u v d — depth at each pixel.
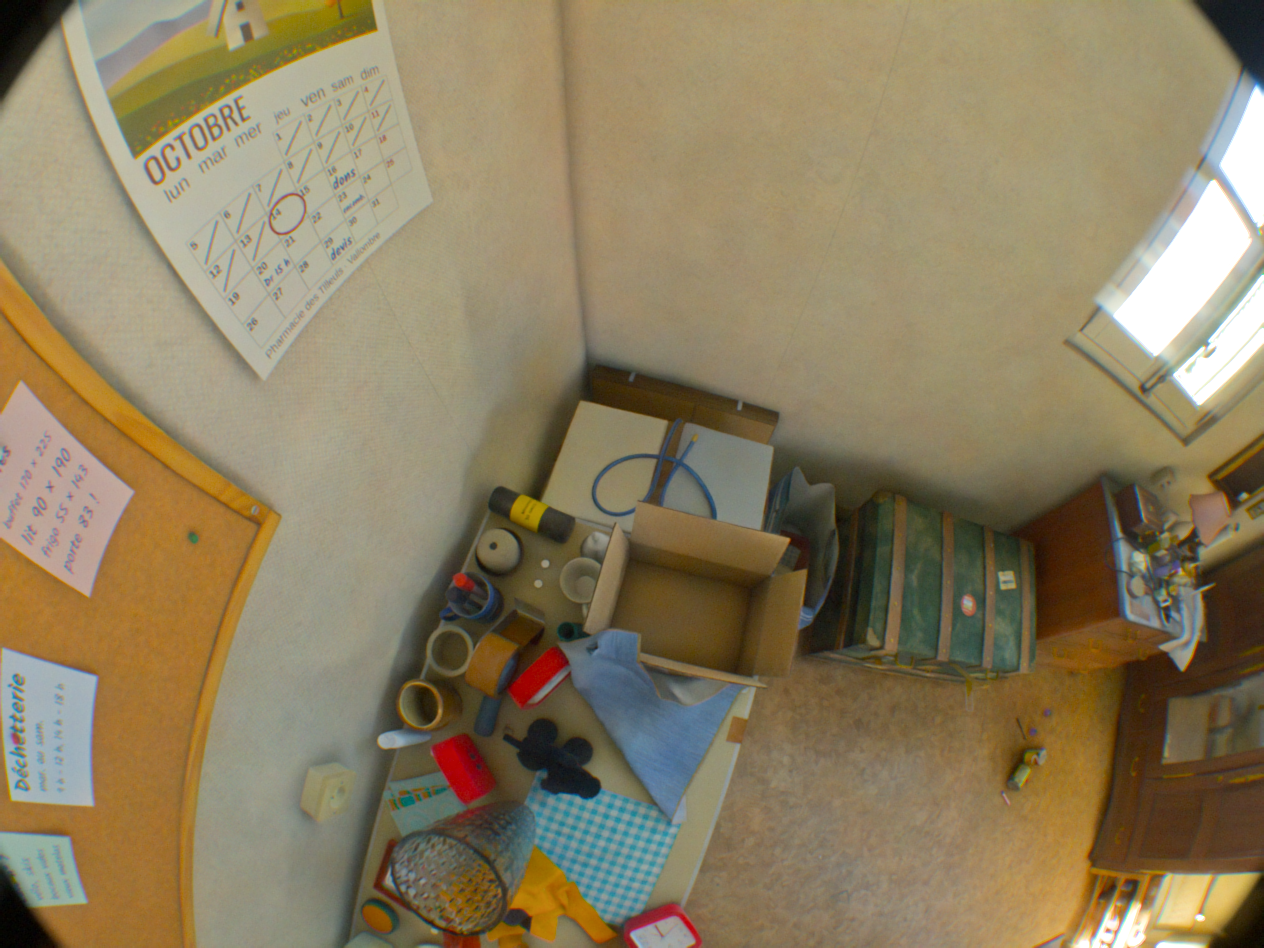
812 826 1.121
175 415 0.198
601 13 0.410
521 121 0.502
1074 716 1.166
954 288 0.669
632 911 0.496
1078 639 0.867
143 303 0.140
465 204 0.482
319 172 0.244
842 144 0.524
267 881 0.259
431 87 0.310
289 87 0.160
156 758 0.153
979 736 1.211
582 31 0.447
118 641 0.140
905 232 0.620
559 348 1.035
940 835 1.032
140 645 0.163
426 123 0.338
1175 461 0.587
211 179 0.147
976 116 0.357
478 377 0.696
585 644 0.561
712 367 1.164
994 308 0.654
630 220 0.816
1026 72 0.232
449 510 0.723
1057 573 0.968
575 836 0.565
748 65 0.452
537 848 0.539
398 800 0.562
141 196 0.097
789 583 0.616
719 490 1.008
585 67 0.514
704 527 0.636
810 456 1.381
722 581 0.775
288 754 0.361
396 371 0.481
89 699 0.096
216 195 0.159
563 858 0.544
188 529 0.219
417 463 0.588
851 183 0.584
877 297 0.779
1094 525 0.833
